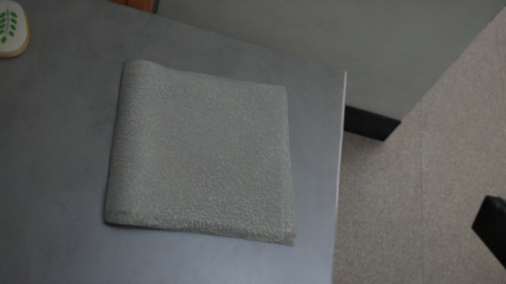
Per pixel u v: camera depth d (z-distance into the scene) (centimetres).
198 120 55.2
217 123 55.6
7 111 51.0
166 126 53.6
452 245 166.0
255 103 57.7
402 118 167.7
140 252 48.2
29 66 53.7
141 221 48.2
